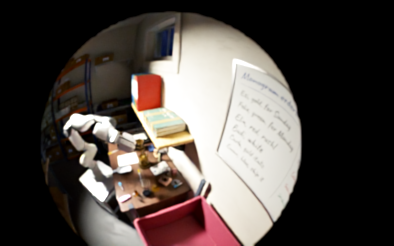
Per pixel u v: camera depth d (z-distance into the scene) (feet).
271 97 0.912
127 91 7.754
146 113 3.053
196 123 2.513
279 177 0.946
